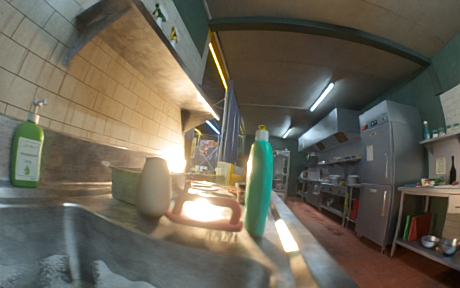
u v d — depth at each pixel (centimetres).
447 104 85.7
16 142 16.3
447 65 73.2
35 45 19.2
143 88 73.4
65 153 34.2
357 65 179.1
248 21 140.7
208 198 29.6
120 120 60.9
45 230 17.9
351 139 338.7
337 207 340.9
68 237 23.4
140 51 52.3
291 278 15.8
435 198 97.0
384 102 154.5
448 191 55.2
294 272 16.9
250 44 186.2
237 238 29.3
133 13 33.9
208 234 30.0
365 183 194.3
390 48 117.4
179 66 58.0
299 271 16.2
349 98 275.2
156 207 32.4
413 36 90.3
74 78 36.2
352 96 265.0
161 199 33.3
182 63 59.4
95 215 26.8
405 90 165.4
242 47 193.6
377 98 245.6
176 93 90.6
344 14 110.4
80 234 25.7
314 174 535.4
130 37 44.0
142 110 75.0
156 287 21.8
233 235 30.8
